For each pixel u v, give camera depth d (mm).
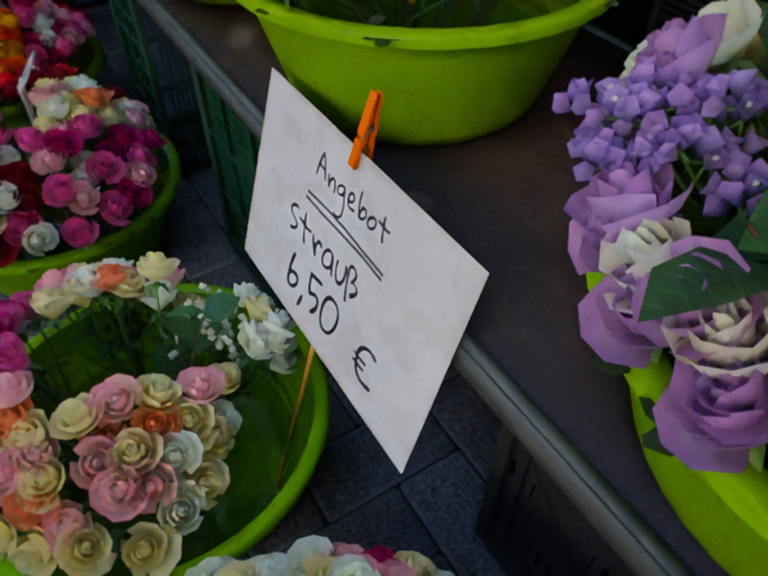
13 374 642
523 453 669
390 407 615
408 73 622
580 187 684
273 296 1119
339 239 643
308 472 738
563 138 750
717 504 335
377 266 595
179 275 828
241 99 805
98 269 763
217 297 723
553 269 595
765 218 247
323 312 694
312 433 774
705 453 262
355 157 585
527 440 488
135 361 834
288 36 649
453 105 666
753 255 287
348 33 574
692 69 317
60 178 936
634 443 467
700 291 246
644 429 410
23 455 604
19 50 1282
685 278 253
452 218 646
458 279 504
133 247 1101
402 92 647
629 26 1296
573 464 453
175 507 619
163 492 622
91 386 940
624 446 465
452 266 508
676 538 418
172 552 626
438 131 701
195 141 1386
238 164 989
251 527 691
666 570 402
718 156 317
